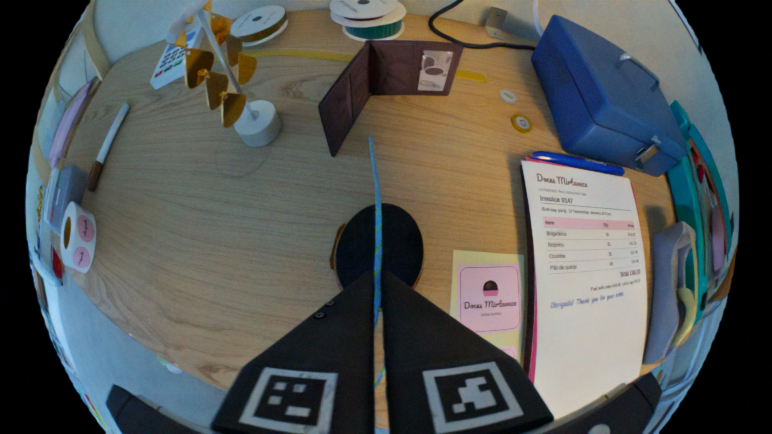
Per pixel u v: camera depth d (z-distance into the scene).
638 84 0.169
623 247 0.171
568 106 0.203
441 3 0.285
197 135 0.217
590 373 0.133
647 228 0.193
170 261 0.173
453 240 0.187
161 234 0.181
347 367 0.056
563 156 0.205
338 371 0.054
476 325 0.163
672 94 0.241
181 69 0.244
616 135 0.174
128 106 0.233
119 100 0.250
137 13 0.225
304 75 0.244
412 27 0.279
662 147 0.162
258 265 0.177
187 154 0.210
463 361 0.055
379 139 0.216
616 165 0.219
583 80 0.174
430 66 0.202
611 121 0.160
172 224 0.185
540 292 0.159
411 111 0.228
